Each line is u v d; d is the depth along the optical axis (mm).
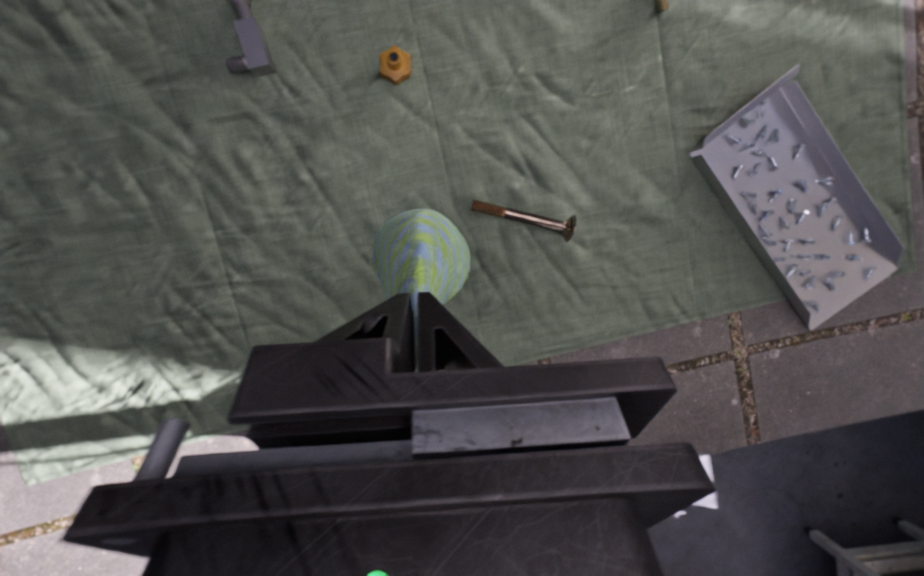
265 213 565
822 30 587
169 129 544
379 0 543
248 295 576
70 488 592
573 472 62
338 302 586
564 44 565
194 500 61
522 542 59
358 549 59
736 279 622
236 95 545
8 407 573
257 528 61
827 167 609
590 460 63
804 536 1569
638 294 614
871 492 1564
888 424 1536
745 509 1542
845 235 623
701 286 620
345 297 586
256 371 77
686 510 1527
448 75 560
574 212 593
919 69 603
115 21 526
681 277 616
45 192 544
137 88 536
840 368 651
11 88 528
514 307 604
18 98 530
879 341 650
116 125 540
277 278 576
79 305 563
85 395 577
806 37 586
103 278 561
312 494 61
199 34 534
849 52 593
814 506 1557
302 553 59
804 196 612
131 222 555
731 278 621
